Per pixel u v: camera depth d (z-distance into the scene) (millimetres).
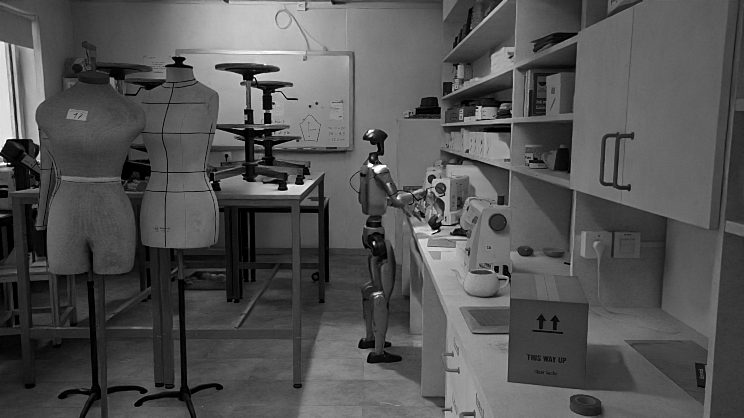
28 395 3060
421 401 2991
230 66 3158
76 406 2937
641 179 1458
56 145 2231
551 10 2797
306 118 6247
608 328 1811
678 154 1287
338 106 6233
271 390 3107
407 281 4862
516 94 2845
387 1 6085
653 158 1398
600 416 1256
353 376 3285
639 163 1470
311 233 6439
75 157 2244
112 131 2263
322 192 4554
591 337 1731
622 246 1964
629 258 2004
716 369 1195
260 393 3072
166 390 3108
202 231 2723
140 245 4614
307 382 3205
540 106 2678
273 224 6422
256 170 3330
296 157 6332
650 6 1423
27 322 3093
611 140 1639
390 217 6409
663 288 1998
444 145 5830
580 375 1378
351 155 6319
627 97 1543
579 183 1885
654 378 1452
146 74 6206
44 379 3250
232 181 3711
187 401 2838
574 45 2074
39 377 3276
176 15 6134
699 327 1785
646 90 1437
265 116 4020
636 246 1968
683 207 1265
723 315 1181
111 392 2977
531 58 2542
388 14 6136
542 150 2881
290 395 3050
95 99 2283
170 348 3097
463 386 1690
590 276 2011
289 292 4958
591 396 1305
